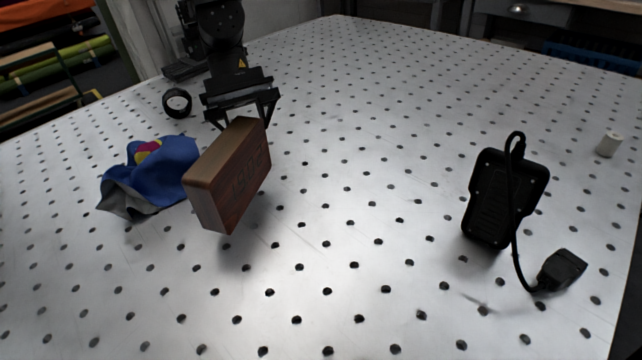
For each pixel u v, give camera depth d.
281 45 1.076
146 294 0.371
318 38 1.104
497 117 0.614
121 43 1.521
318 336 0.320
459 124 0.612
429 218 0.430
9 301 0.371
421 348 0.300
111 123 0.744
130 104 0.821
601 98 0.650
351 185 0.494
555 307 0.314
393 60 0.885
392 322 0.324
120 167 0.486
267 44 1.102
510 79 0.747
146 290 0.376
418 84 0.752
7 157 0.674
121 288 0.387
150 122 0.723
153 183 0.486
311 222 0.443
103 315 0.351
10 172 0.620
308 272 0.381
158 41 1.541
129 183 0.490
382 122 0.628
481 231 0.373
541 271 0.325
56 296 0.374
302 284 0.369
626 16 1.211
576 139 0.539
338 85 0.778
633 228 0.378
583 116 0.597
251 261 0.400
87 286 0.384
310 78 0.826
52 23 3.228
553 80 0.732
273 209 0.468
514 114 0.619
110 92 2.865
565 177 0.465
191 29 0.875
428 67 0.830
